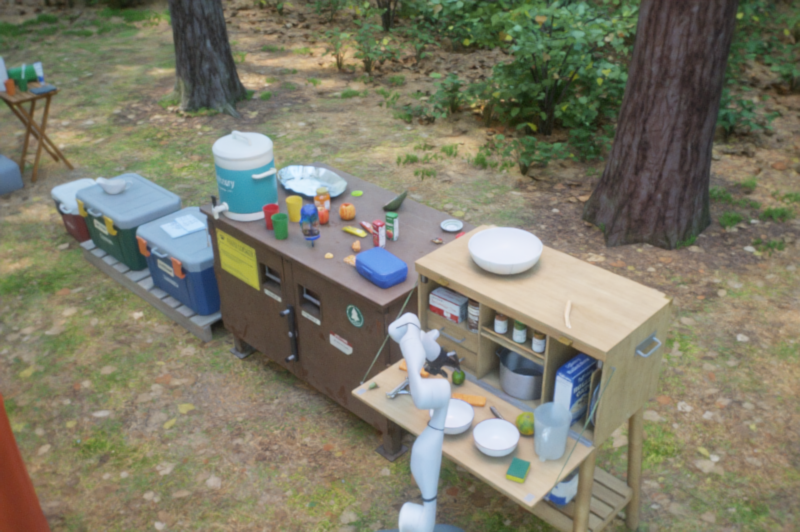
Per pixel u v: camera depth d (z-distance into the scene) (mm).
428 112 6972
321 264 3454
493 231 3022
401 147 6732
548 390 2818
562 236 5419
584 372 2718
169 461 3682
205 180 6228
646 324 2659
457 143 6650
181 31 7158
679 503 3439
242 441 3789
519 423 2752
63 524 3384
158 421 3912
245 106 7597
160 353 4374
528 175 6163
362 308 3333
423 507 2603
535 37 5995
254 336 4092
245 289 3965
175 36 7259
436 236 3651
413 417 2852
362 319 3363
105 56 8997
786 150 6549
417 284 3311
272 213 3666
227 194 3735
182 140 6913
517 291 2794
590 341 2545
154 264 4582
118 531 3345
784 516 3377
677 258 5157
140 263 4856
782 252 5207
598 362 2562
